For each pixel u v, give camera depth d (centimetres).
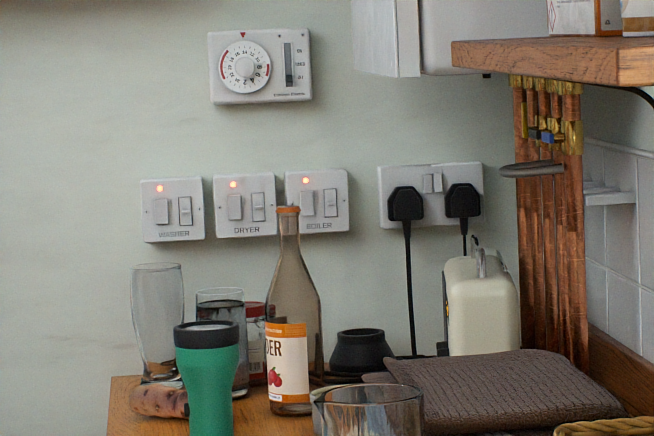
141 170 248.1
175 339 173.1
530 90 228.9
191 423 174.2
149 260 249.5
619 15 171.8
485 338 218.5
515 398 184.1
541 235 231.0
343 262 252.5
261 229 247.2
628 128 213.6
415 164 252.0
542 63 149.1
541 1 201.2
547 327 225.4
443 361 203.7
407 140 251.7
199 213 246.1
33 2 244.2
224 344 171.9
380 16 210.3
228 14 247.2
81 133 246.7
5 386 249.0
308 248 251.7
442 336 255.1
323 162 250.7
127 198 248.3
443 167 249.1
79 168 247.1
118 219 248.4
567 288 217.6
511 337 218.7
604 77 129.3
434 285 254.2
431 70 201.1
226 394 173.8
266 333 220.0
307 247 251.7
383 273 253.2
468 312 218.3
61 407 250.2
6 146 245.7
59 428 250.5
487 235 254.3
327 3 248.5
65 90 245.8
